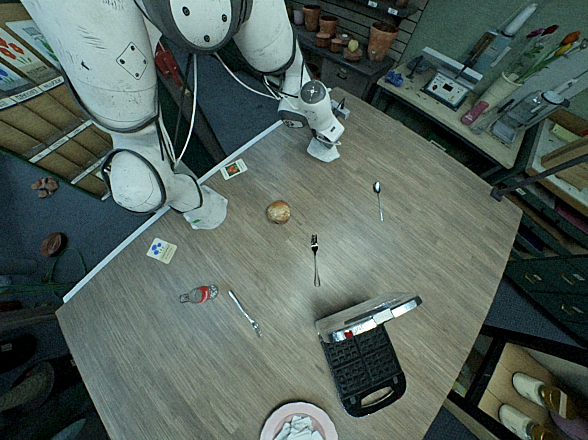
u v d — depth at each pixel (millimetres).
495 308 1333
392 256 602
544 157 797
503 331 541
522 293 1375
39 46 424
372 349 478
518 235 1087
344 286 565
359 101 903
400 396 425
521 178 931
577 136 882
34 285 942
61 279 1350
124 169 264
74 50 133
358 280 572
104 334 488
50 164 582
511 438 352
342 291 559
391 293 380
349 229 637
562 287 1032
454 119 1034
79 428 709
